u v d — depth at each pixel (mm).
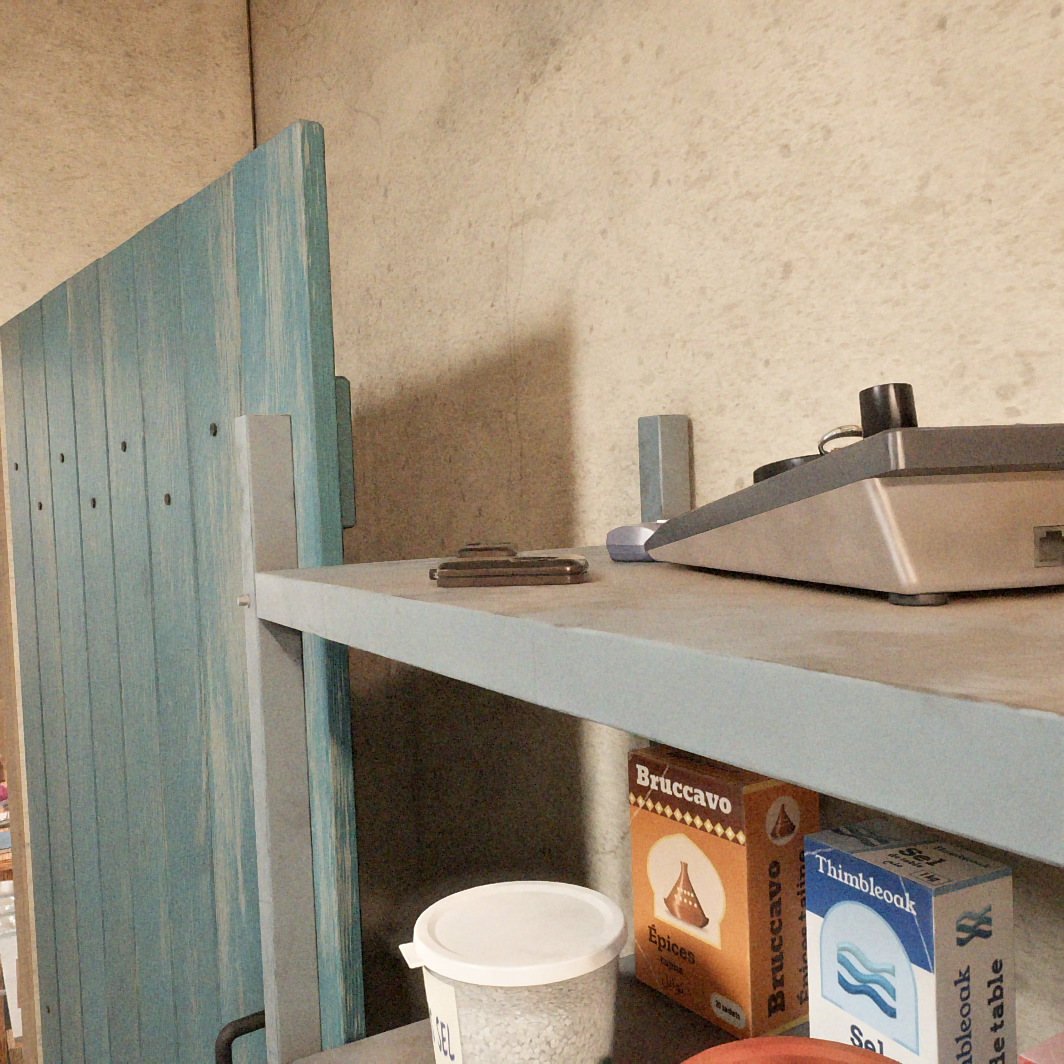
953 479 346
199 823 1022
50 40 1678
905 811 223
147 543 1098
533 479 1070
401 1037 703
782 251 746
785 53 733
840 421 708
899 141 653
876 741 229
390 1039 701
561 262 1001
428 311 1267
